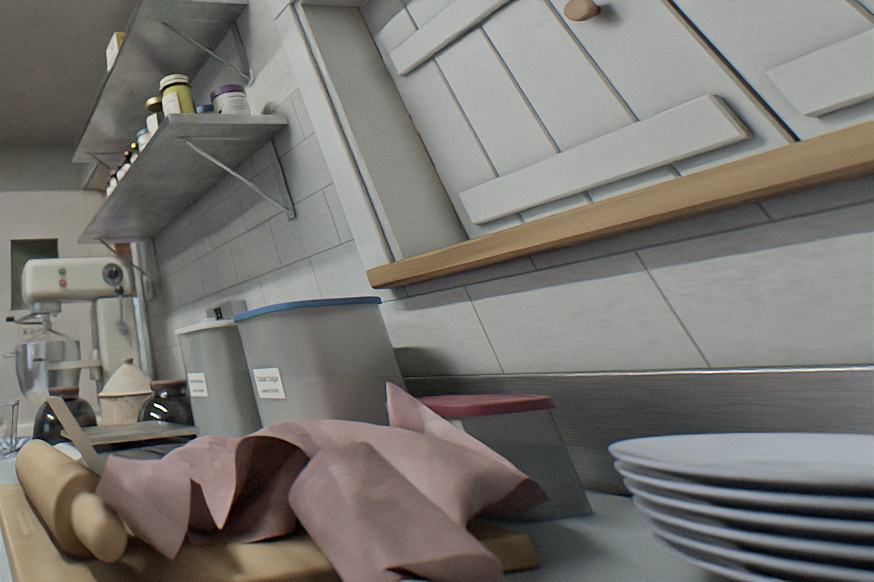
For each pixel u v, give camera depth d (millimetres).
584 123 637
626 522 406
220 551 356
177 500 322
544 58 684
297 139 997
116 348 1497
